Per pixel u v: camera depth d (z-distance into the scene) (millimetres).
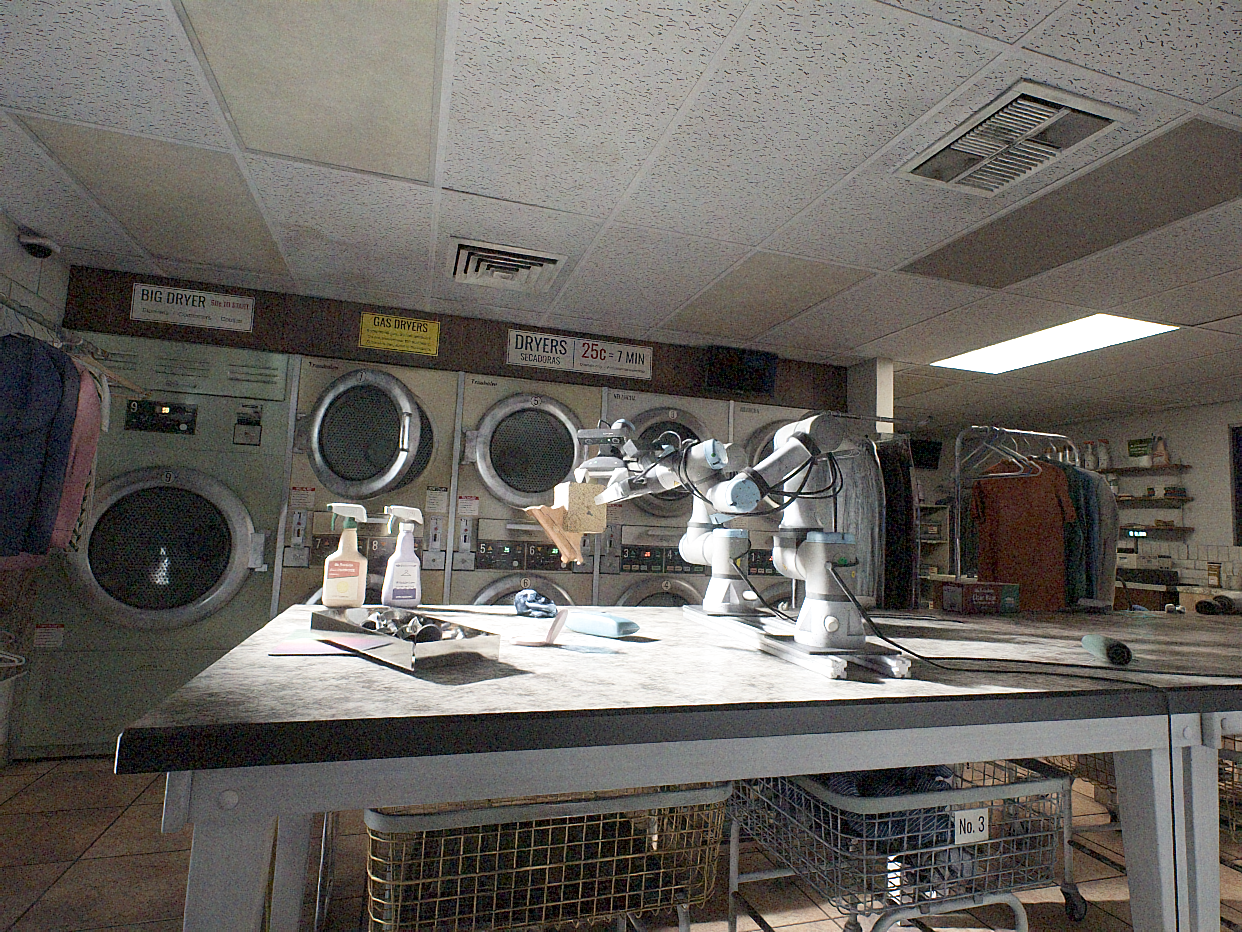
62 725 3097
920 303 3298
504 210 2510
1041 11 1474
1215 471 5131
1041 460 3002
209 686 922
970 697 1071
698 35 1584
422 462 4373
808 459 1309
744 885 2252
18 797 2701
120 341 3286
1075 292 3077
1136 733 1314
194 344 3381
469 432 3732
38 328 3038
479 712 849
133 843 2366
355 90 1846
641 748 1014
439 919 1093
